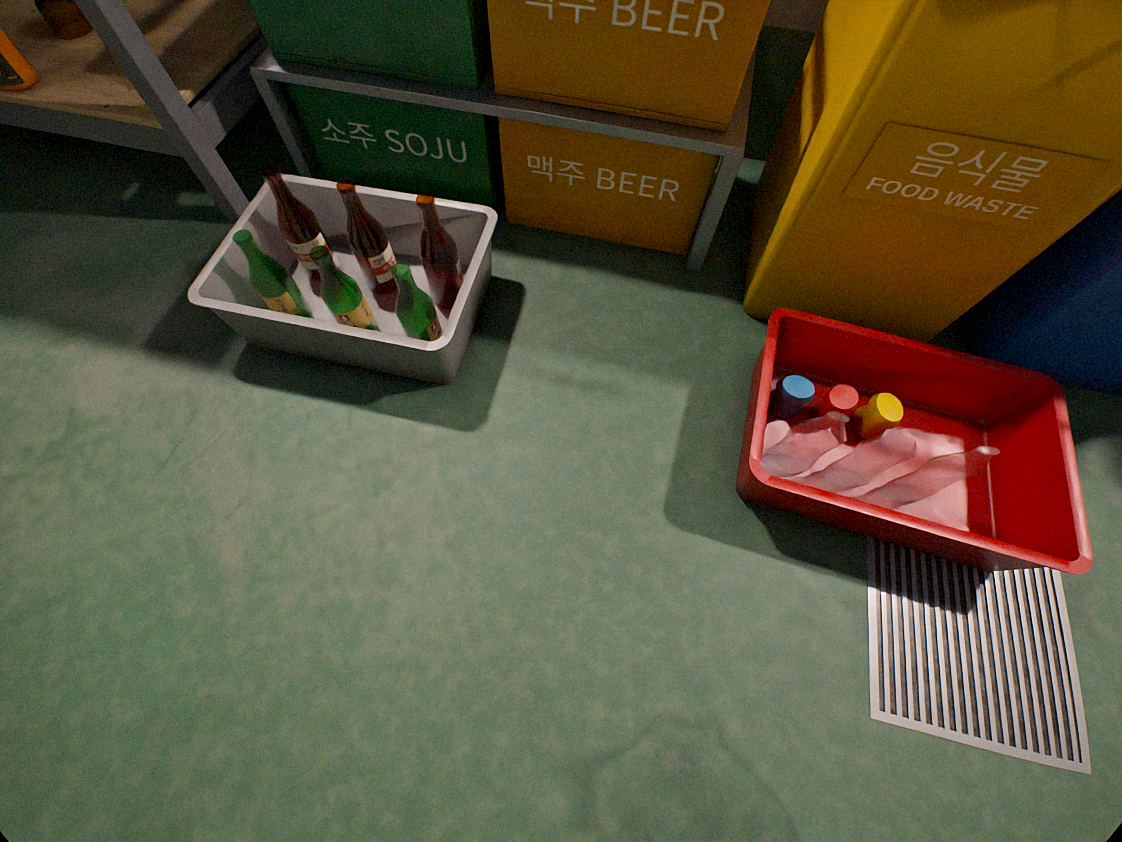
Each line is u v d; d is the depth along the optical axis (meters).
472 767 0.681
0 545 0.809
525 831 0.649
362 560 0.807
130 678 0.724
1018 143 0.624
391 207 0.989
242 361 0.979
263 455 0.888
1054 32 0.521
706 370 0.979
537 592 0.788
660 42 0.757
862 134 0.664
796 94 0.964
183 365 0.973
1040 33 0.525
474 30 0.824
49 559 0.800
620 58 0.792
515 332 1.016
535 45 0.807
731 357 0.994
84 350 0.987
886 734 0.702
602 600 0.783
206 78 1.016
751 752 0.691
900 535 0.779
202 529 0.826
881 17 0.588
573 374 0.972
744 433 0.904
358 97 0.971
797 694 0.725
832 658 0.747
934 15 0.537
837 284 0.901
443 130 0.992
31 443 0.894
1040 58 0.544
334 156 1.114
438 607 0.776
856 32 0.672
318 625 0.761
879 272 0.853
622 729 0.703
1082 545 0.690
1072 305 0.809
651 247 1.118
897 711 0.714
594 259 1.108
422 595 0.784
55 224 1.148
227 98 1.034
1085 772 0.678
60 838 0.633
